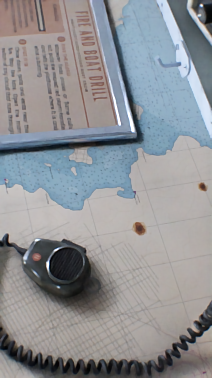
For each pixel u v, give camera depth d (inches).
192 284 35.99
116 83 43.63
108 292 35.34
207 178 40.26
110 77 43.99
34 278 34.58
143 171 40.20
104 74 44.22
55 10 47.87
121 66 45.27
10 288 35.03
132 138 41.44
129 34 47.24
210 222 38.42
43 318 34.18
